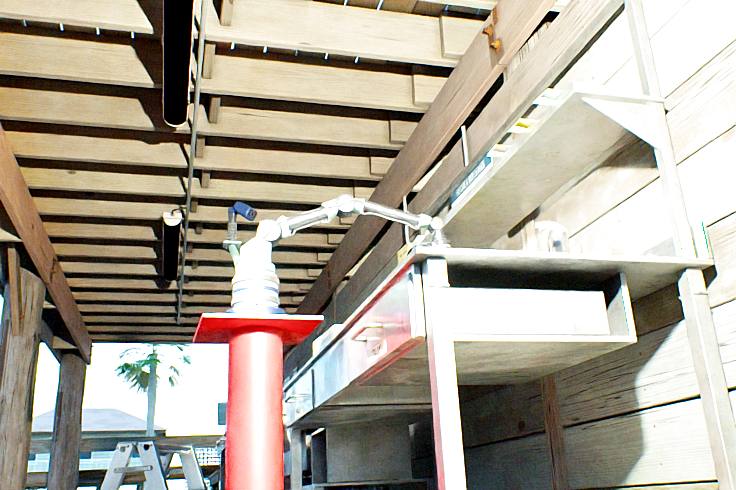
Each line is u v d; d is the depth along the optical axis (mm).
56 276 5281
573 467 2200
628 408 1950
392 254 4129
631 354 1948
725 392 1534
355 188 4606
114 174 4268
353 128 3860
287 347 7502
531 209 2403
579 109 1791
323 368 2306
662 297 1834
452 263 1509
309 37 3009
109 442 7649
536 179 2176
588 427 2131
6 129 3779
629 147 1997
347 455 3099
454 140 3951
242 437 1964
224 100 3715
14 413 4598
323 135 3797
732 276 1607
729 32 1648
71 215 4555
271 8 3009
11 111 3402
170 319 7265
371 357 1738
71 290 6328
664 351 1818
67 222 4907
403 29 3152
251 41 2946
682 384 1749
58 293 5410
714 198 1672
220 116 3678
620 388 1989
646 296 1897
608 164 2091
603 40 2143
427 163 3560
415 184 3790
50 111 3452
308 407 2491
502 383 2059
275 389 2038
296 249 5707
